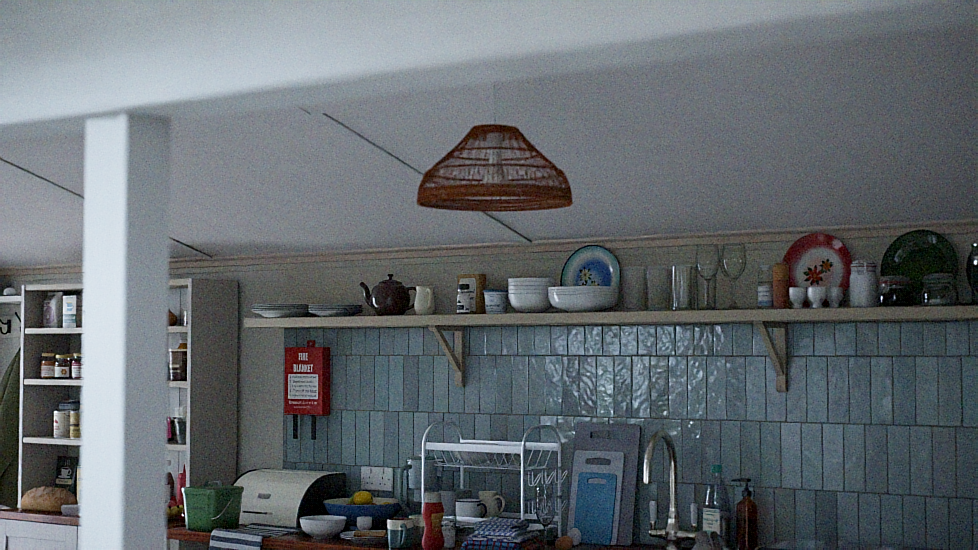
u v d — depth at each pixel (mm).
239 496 5506
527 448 5222
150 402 2305
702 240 4966
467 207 3910
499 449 5042
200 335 5946
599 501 5078
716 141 4196
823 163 4225
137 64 2248
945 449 4500
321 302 5903
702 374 4959
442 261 5572
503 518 4938
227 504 5441
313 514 5524
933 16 1637
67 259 6615
